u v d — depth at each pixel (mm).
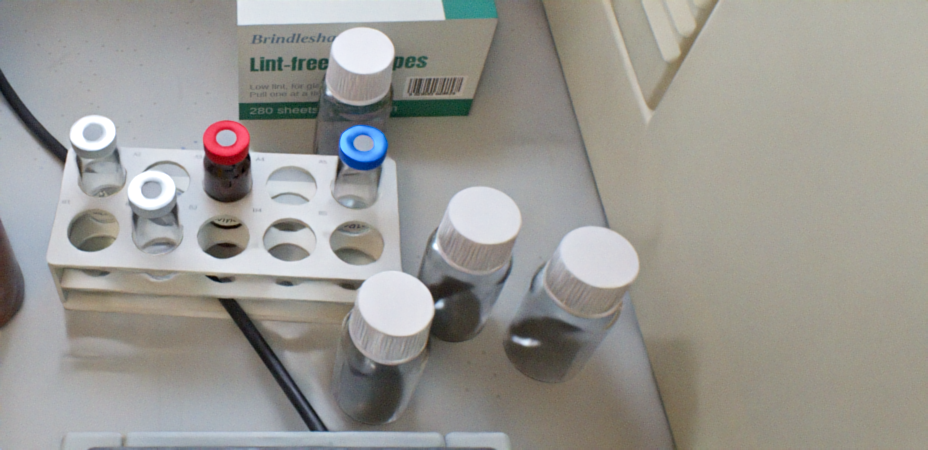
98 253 414
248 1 462
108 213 428
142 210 386
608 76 435
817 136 282
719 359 340
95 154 407
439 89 491
